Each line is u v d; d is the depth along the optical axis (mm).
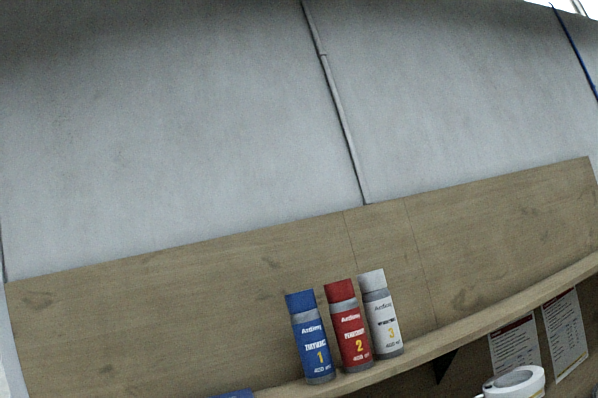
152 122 1006
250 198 1029
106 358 821
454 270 1092
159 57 1050
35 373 761
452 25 1372
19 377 817
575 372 1144
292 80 1135
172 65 1054
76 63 983
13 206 862
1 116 894
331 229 1026
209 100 1059
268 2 1181
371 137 1158
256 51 1128
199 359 877
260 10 1166
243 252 958
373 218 1062
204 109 1050
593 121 1513
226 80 1084
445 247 1100
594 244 1289
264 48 1137
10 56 931
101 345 824
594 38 1731
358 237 1040
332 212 1076
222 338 901
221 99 1068
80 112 960
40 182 895
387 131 1177
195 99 1049
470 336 859
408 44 1283
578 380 1142
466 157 1235
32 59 949
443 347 837
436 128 1228
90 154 946
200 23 1105
